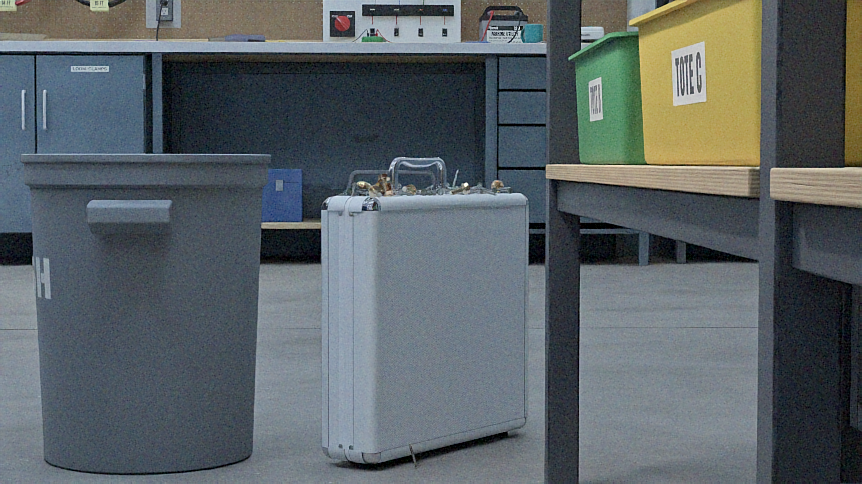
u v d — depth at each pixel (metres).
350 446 2.195
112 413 2.157
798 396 0.917
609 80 1.657
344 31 6.980
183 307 2.160
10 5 6.970
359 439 2.189
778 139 0.910
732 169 0.996
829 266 0.840
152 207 2.101
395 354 2.212
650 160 1.427
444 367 2.308
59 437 2.202
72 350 2.171
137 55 6.427
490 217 2.393
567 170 1.802
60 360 2.186
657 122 1.388
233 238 2.205
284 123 7.165
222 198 2.183
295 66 7.100
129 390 2.153
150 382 2.154
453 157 7.204
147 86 6.507
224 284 2.198
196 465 2.189
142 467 2.163
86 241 2.145
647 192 1.379
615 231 6.562
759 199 0.991
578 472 2.044
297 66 7.100
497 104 6.717
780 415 0.917
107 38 7.097
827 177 0.792
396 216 2.204
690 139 1.272
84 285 2.152
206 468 2.201
